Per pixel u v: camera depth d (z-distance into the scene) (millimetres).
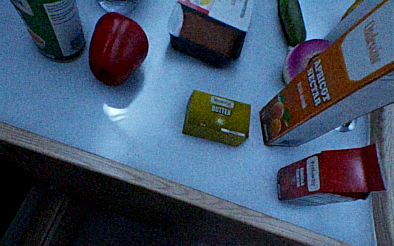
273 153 393
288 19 466
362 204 396
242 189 361
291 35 453
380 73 223
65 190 736
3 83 338
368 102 266
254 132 399
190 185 346
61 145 306
